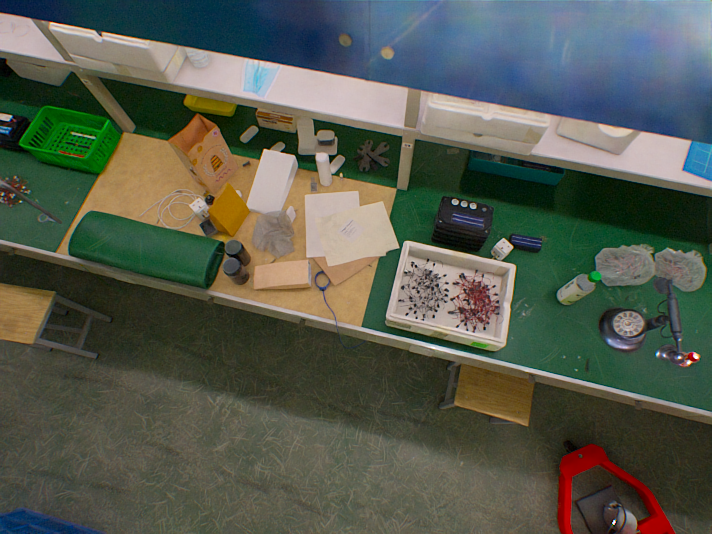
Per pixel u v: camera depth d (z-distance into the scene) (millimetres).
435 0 230
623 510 1712
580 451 1879
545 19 225
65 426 2024
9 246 1560
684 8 203
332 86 1344
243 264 1479
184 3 273
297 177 1642
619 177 1244
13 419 2037
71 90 1808
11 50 1412
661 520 1786
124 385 2091
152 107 1771
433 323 1323
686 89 242
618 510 1716
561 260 1504
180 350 2152
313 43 277
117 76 1385
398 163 1659
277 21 268
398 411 2036
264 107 1347
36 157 1671
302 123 1592
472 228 1380
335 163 1639
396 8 240
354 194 1611
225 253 1527
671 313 1215
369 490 1914
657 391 1339
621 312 1369
